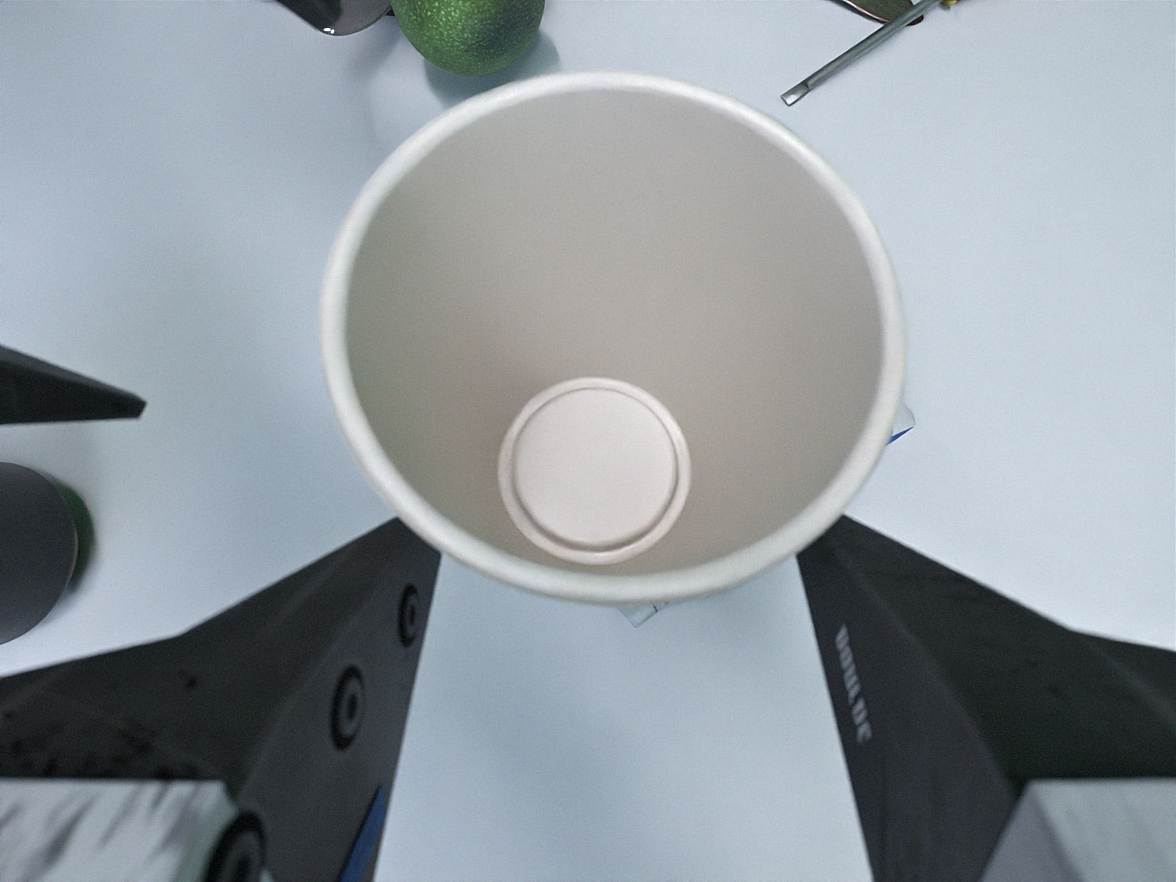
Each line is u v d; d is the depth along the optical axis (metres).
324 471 0.309
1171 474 0.293
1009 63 0.325
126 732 0.053
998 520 0.293
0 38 0.352
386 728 0.080
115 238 0.332
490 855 0.282
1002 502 0.294
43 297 0.329
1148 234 0.309
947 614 0.068
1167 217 0.310
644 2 0.339
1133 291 0.306
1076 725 0.052
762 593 0.293
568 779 0.285
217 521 0.308
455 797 0.286
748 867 0.277
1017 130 0.320
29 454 0.317
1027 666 0.059
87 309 0.327
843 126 0.324
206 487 0.311
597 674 0.291
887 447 0.300
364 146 0.333
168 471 0.313
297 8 0.094
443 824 0.284
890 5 0.328
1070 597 0.287
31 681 0.060
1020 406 0.300
